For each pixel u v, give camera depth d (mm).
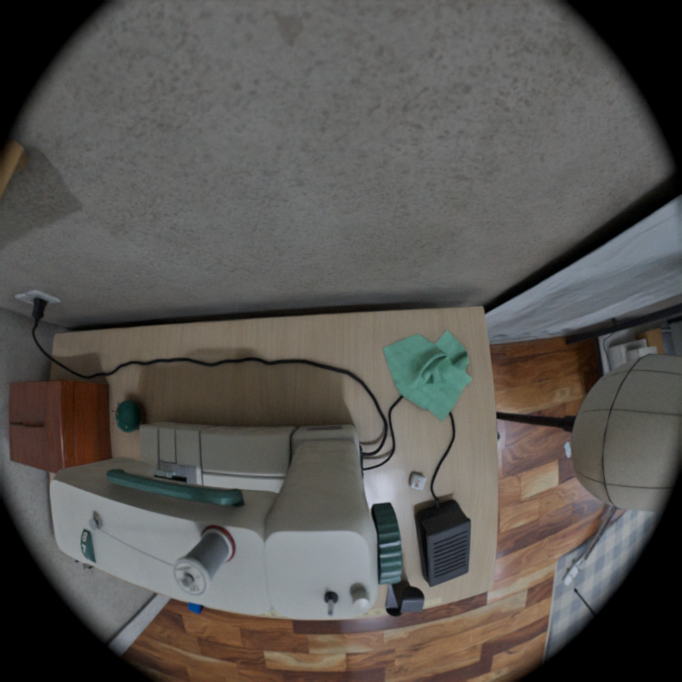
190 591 109
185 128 138
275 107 138
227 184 199
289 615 143
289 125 153
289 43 99
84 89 86
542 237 289
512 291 513
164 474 349
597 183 175
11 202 130
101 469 210
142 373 472
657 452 192
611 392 320
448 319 492
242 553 156
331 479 238
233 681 787
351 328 490
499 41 89
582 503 997
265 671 821
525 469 1076
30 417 312
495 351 1221
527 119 133
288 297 490
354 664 842
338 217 262
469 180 205
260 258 335
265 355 480
